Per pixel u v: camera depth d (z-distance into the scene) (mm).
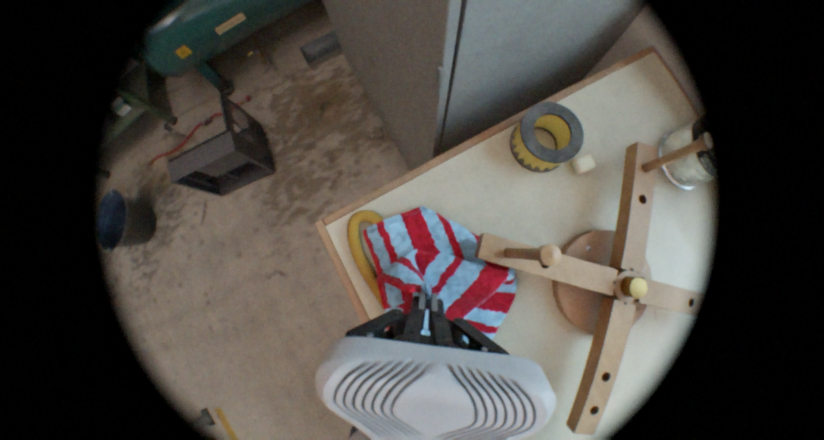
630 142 400
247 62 1527
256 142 1406
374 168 1359
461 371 95
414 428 92
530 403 89
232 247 1333
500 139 413
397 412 91
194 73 1546
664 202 380
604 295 347
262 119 1449
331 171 1370
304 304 1263
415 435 93
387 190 410
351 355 97
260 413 1180
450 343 191
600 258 356
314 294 1269
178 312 1290
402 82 535
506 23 289
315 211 1339
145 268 1344
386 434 94
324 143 1399
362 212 390
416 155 847
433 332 219
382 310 380
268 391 1198
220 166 1126
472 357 101
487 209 396
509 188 399
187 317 1283
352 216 390
